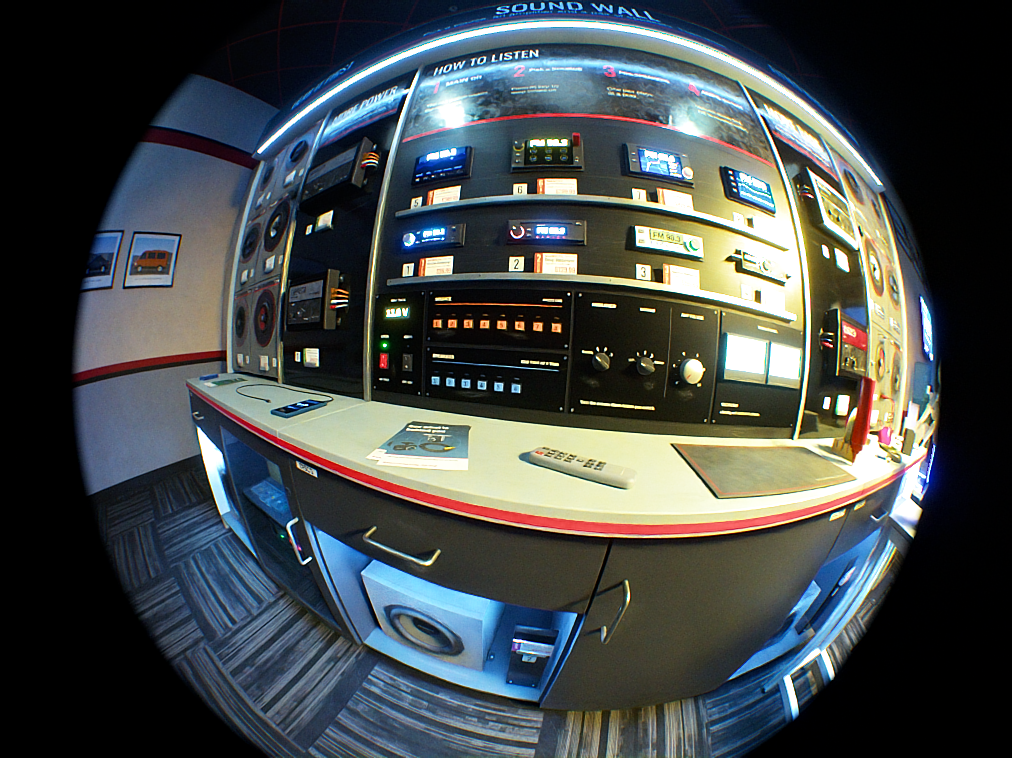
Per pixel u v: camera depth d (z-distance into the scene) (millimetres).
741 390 504
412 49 456
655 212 510
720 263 485
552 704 395
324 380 792
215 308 1425
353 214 698
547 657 446
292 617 589
